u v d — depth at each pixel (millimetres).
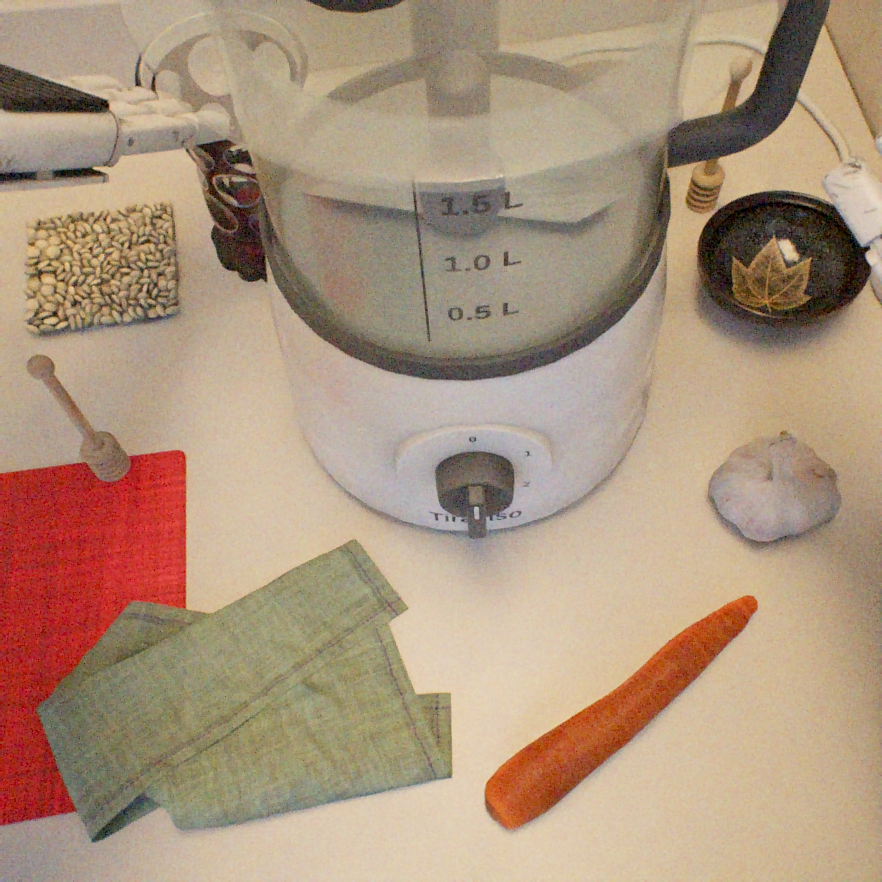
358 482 532
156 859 483
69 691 504
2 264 662
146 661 512
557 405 452
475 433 451
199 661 518
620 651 518
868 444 569
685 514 553
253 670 518
